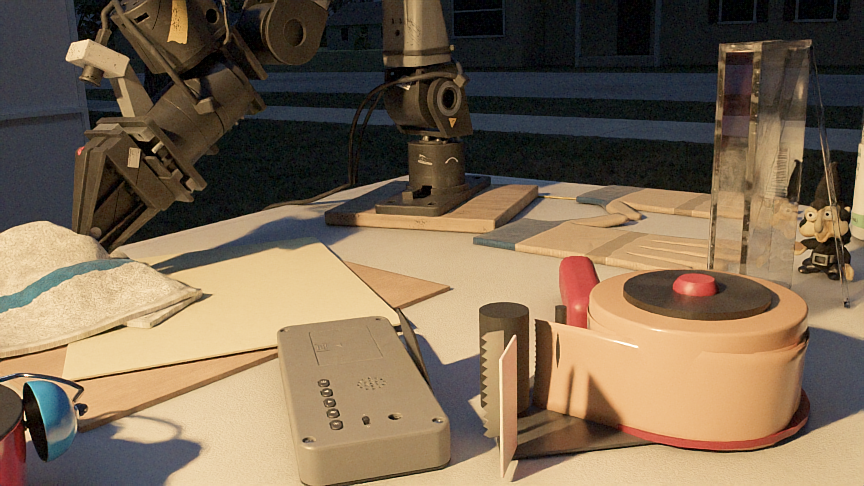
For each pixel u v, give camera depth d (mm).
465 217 798
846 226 597
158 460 378
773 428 368
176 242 798
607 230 762
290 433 401
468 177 965
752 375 356
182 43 626
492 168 5589
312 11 710
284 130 8271
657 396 371
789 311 381
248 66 690
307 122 8786
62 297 547
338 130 8166
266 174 5507
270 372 476
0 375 480
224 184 5231
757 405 361
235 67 668
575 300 490
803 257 675
